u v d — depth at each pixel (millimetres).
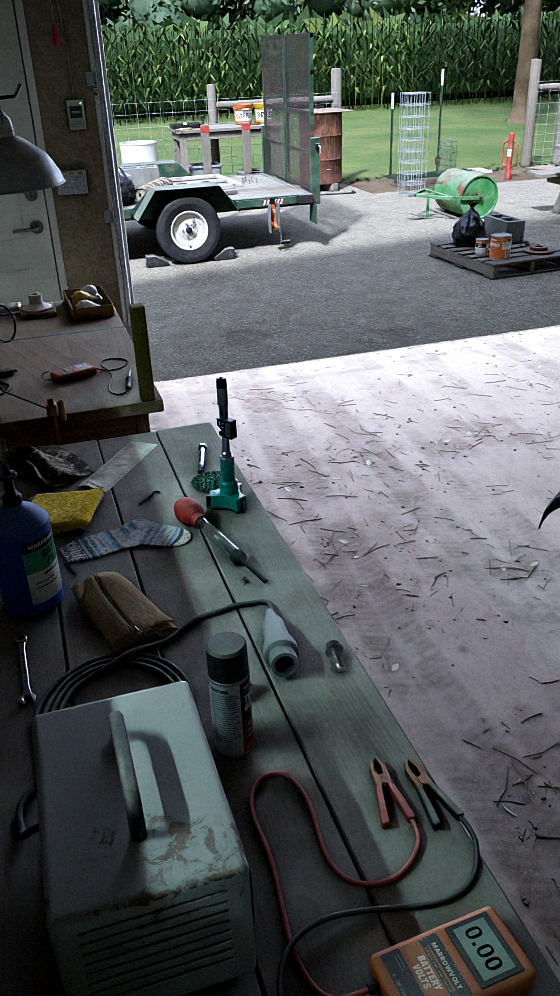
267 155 8999
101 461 2072
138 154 10149
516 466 3842
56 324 2986
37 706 1289
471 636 2765
